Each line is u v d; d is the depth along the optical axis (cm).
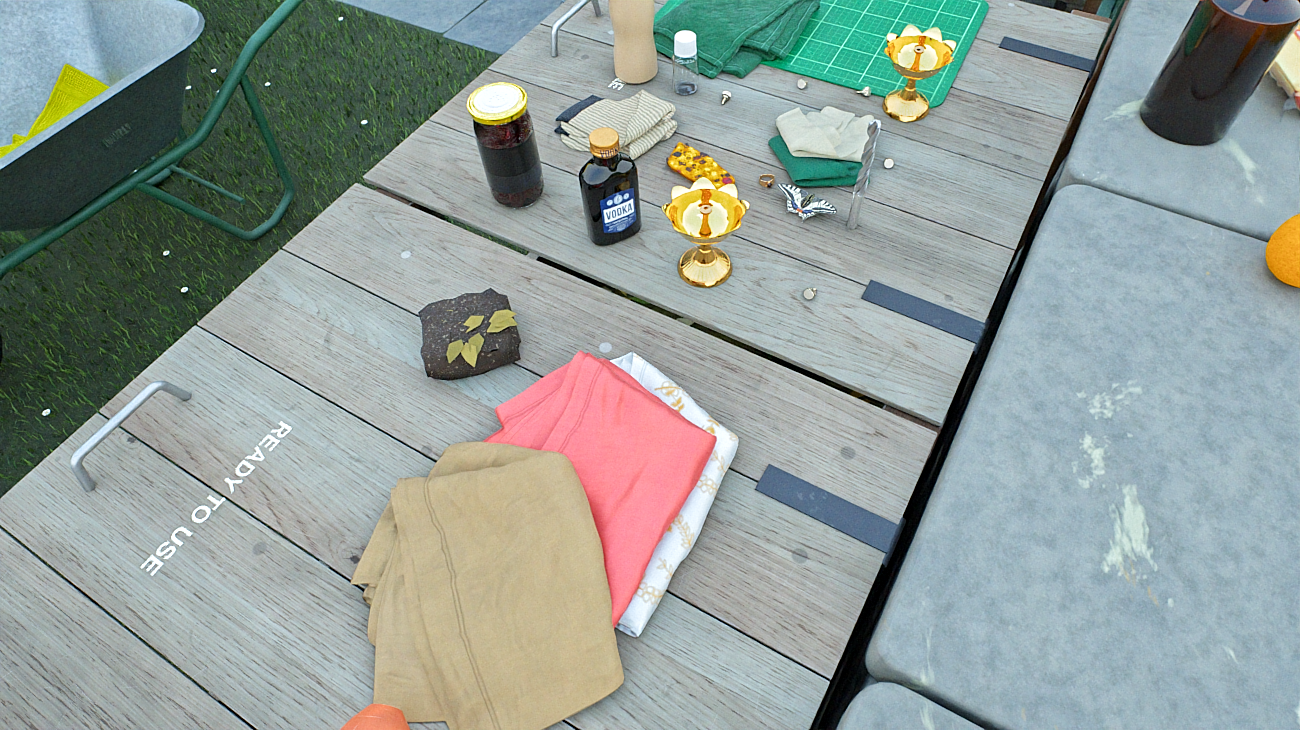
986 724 58.5
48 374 185.5
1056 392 73.5
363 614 66.1
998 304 154.7
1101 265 82.5
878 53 110.5
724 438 71.7
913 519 107.6
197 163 229.6
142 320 194.6
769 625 64.5
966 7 116.8
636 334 82.8
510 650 60.7
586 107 103.5
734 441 72.2
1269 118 95.8
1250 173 90.1
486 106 84.2
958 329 81.5
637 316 84.2
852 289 85.4
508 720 60.1
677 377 79.4
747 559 68.0
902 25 114.4
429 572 65.8
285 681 63.0
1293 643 59.4
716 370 79.7
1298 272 76.4
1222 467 68.3
